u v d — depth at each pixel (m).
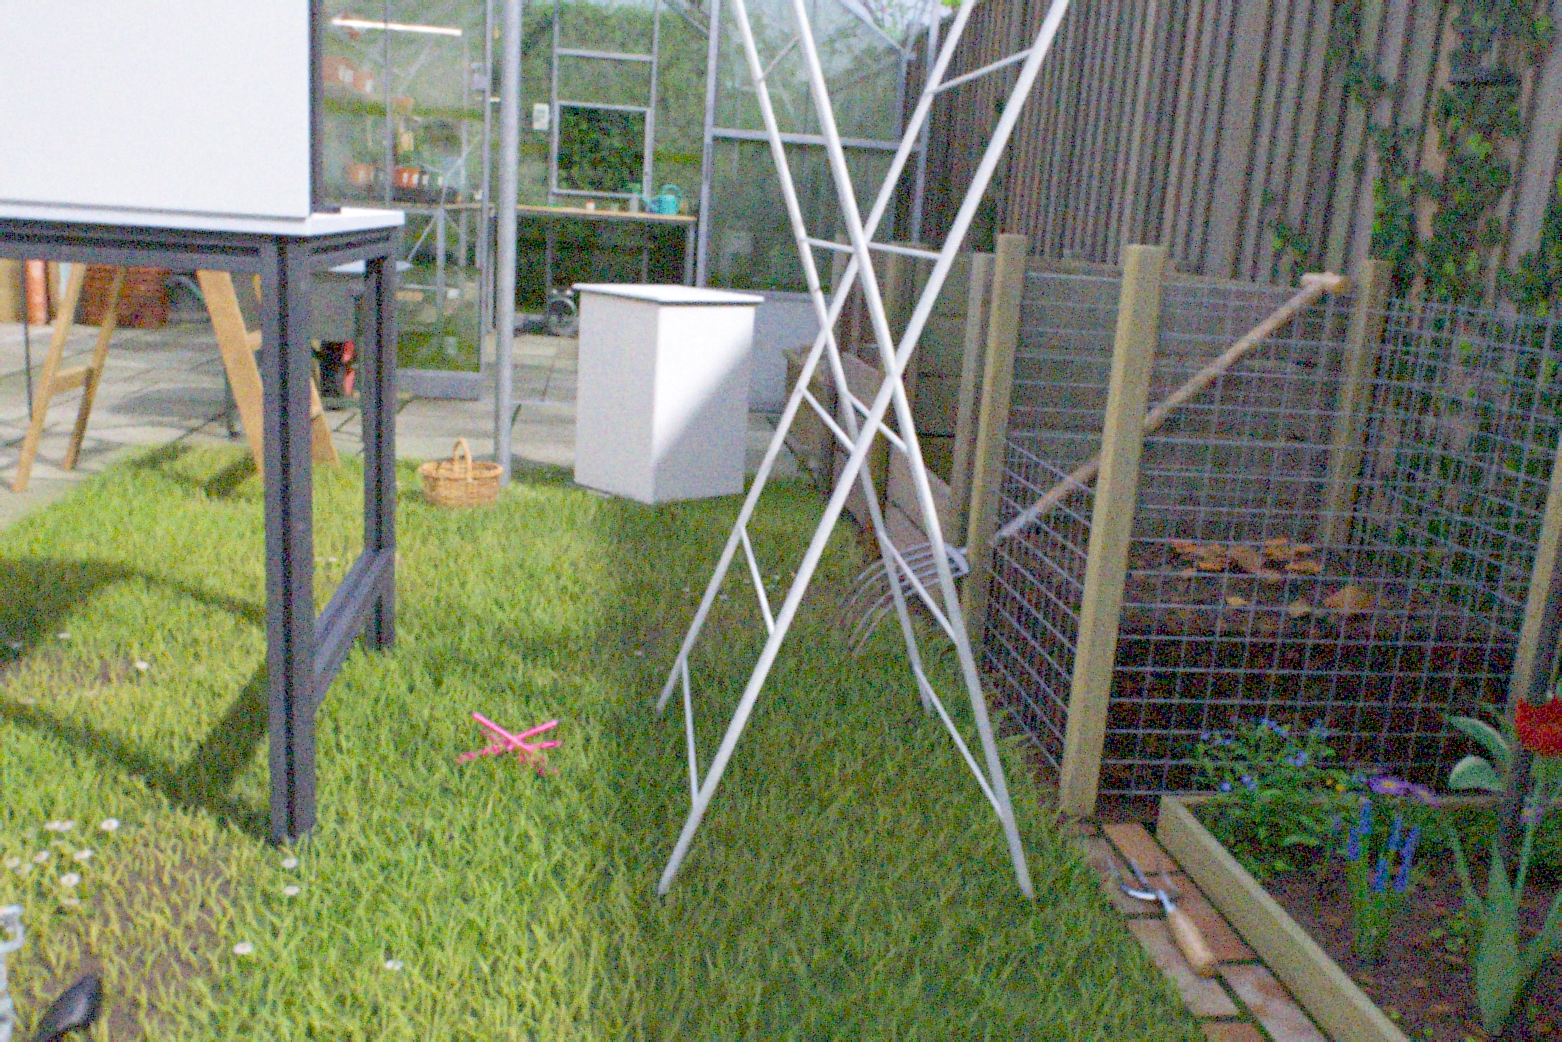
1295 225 2.946
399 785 1.950
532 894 1.649
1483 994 1.418
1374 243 2.630
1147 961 1.590
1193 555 2.287
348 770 1.933
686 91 8.713
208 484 3.675
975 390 2.574
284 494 1.632
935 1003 1.496
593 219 8.807
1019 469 2.660
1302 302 2.595
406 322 5.749
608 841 1.806
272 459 1.609
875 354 4.175
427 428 4.885
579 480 3.902
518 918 1.605
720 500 3.738
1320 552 2.509
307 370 1.620
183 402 5.082
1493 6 2.311
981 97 5.449
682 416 3.698
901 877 1.780
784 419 2.141
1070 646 2.073
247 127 1.505
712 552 3.229
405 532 3.374
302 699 1.682
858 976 1.477
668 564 3.134
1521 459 2.173
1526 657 2.068
